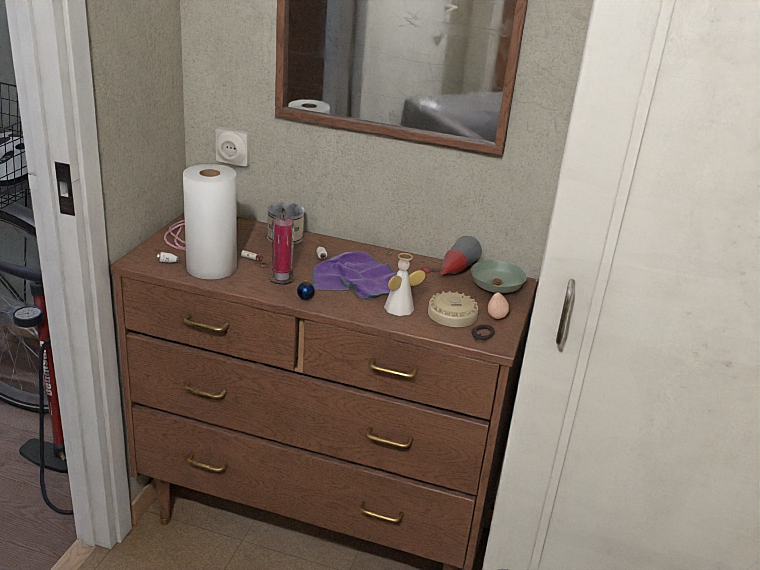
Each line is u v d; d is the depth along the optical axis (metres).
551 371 1.323
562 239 1.219
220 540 2.170
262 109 1.936
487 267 1.879
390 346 1.668
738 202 1.119
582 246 1.214
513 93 1.743
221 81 1.936
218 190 1.678
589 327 1.264
